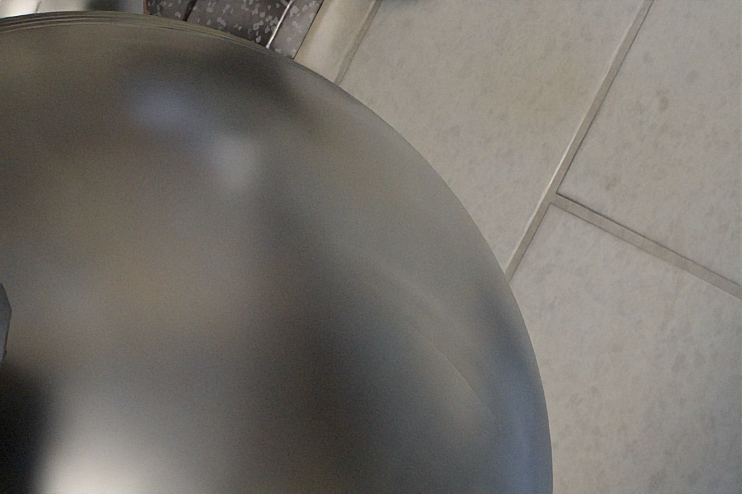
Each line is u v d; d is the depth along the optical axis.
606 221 0.368
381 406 0.098
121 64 0.107
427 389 0.102
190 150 0.100
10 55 0.107
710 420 0.333
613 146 0.372
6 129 0.098
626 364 0.352
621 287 0.359
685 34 0.366
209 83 0.108
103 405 0.088
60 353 0.088
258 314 0.094
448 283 0.110
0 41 0.110
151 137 0.100
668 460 0.337
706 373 0.337
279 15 0.447
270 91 0.112
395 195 0.111
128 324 0.090
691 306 0.344
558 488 0.355
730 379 0.332
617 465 0.346
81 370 0.088
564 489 0.354
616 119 0.373
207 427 0.090
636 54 0.374
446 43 0.420
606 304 0.360
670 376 0.343
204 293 0.093
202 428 0.090
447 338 0.106
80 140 0.098
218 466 0.089
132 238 0.093
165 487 0.088
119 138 0.099
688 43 0.364
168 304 0.092
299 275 0.098
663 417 0.341
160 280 0.092
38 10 0.427
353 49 0.446
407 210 0.111
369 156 0.113
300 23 0.453
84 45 0.109
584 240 0.370
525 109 0.394
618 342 0.355
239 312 0.094
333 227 0.102
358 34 0.446
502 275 0.125
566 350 0.365
